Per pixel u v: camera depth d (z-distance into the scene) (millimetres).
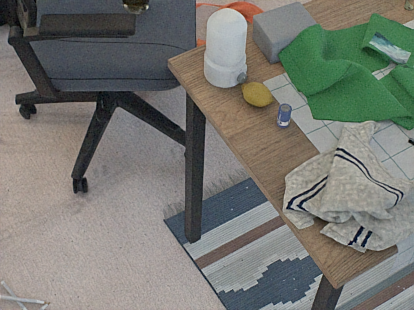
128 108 2483
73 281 2243
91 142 2396
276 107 1660
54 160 2486
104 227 2349
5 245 2305
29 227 2343
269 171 1566
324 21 1811
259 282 2247
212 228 2348
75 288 2230
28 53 1946
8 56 2740
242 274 2261
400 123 1625
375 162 1551
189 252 2301
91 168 2471
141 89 2135
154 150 2515
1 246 2303
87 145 2389
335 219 1481
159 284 2244
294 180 1542
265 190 1546
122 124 2572
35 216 2366
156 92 2652
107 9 2222
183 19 2224
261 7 2897
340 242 1462
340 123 1637
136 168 2474
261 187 1557
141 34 2159
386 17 1825
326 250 1465
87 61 2084
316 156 1583
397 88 1693
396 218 1468
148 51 2115
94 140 2405
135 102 2465
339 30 1790
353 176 1480
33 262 2275
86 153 2373
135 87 2126
